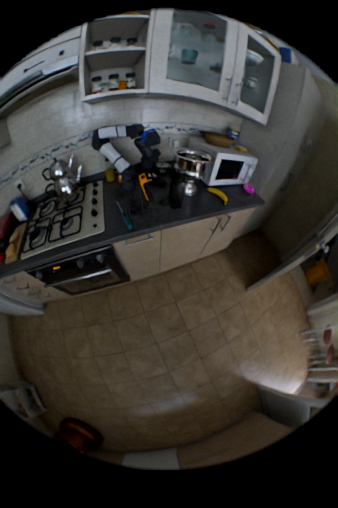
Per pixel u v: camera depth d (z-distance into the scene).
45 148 0.469
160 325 1.094
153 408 0.529
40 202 0.669
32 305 0.784
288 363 0.653
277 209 1.462
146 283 1.332
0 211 0.499
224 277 1.412
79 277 0.616
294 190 1.096
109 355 0.860
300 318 1.008
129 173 0.645
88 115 0.459
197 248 1.138
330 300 0.658
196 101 0.491
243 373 0.739
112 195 0.734
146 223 0.619
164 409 0.526
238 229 1.175
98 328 1.005
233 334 1.032
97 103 0.418
